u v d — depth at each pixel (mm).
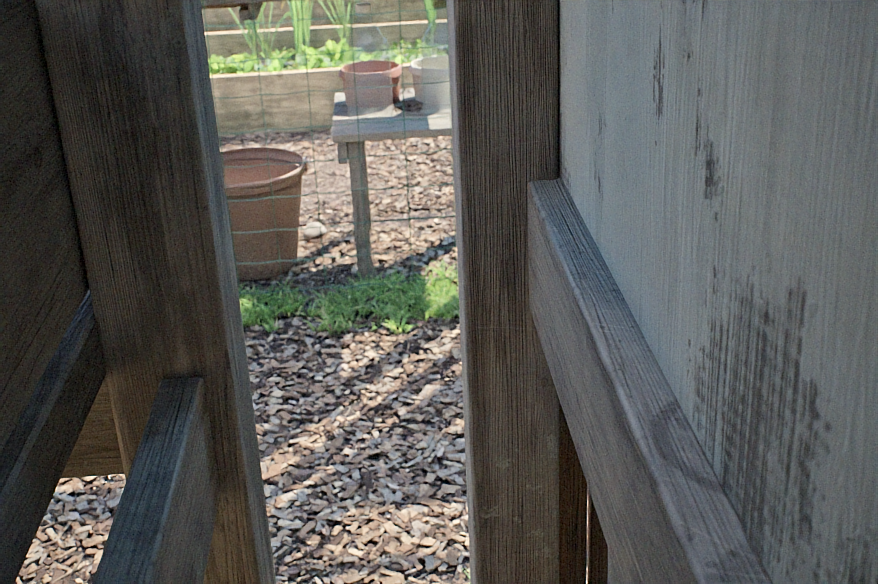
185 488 550
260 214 2578
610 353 542
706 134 422
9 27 509
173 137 569
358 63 2756
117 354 616
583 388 601
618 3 559
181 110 563
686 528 413
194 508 570
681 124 457
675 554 418
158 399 601
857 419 300
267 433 2031
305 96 3800
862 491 300
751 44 365
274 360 2274
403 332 2389
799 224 333
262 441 2008
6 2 513
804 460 342
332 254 2784
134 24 544
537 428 863
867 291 288
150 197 581
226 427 639
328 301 2510
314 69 3786
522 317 823
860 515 303
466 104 755
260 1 2348
